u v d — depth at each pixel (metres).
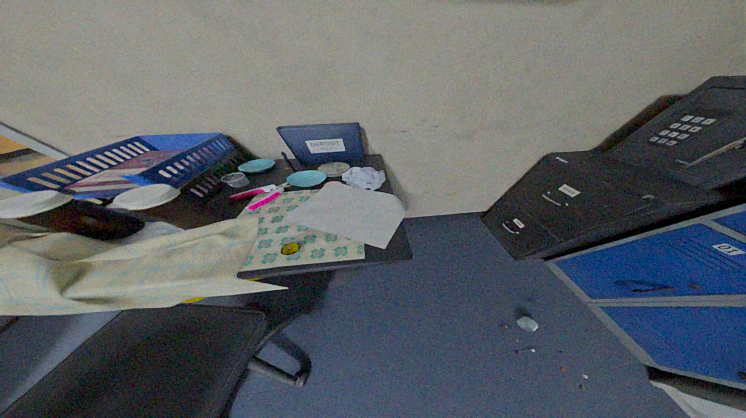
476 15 0.369
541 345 0.713
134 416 0.318
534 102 0.557
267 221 0.371
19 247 0.239
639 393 0.607
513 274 0.958
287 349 0.708
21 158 2.266
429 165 0.760
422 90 0.487
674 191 0.497
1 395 0.613
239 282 0.300
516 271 0.972
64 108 0.430
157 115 0.467
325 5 0.333
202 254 0.302
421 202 1.035
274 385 0.628
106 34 0.334
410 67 0.437
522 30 0.399
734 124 0.449
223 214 0.391
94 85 0.398
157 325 0.425
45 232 0.272
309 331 0.756
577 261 0.827
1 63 0.352
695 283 0.520
